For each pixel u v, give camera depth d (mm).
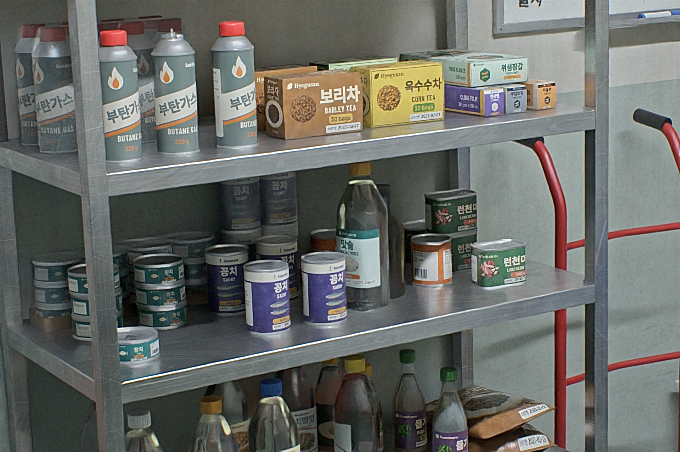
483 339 3248
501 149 3191
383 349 3112
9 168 2490
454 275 2860
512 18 3138
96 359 2269
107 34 2277
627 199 3404
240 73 2379
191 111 2357
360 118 2532
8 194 2577
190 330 2550
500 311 2653
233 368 2383
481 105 2650
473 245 2776
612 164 3363
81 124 2189
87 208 2215
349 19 2941
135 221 2769
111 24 2534
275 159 2362
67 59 2391
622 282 3437
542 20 3176
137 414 2436
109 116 2290
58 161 2340
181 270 2567
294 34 2882
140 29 2466
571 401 3412
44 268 2564
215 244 2864
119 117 2290
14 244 2598
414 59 2825
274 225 2782
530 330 3314
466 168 3085
